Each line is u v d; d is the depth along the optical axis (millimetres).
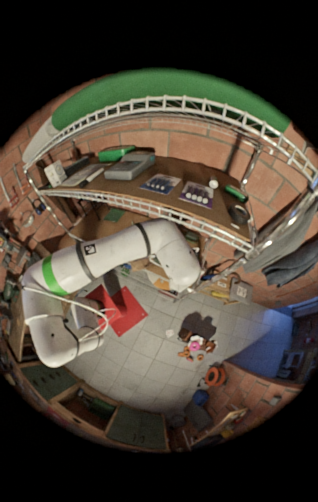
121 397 769
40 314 147
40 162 408
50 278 192
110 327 1257
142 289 1498
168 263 304
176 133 308
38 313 145
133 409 614
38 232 835
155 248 320
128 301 1408
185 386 899
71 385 569
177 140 341
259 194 374
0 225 303
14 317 457
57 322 183
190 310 1388
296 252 392
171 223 325
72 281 224
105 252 260
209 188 286
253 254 212
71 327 1188
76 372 865
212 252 956
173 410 666
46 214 856
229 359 1043
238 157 289
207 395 687
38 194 401
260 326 1215
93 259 246
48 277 190
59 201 885
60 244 1062
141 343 1192
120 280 1541
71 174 383
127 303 1396
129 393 823
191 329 1278
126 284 1520
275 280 565
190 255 297
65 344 164
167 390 874
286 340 963
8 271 505
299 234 255
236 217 219
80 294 1416
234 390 495
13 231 495
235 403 321
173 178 300
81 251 234
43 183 583
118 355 1097
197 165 388
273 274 593
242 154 266
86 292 1437
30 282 164
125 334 1232
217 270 1160
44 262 196
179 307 1405
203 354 1118
